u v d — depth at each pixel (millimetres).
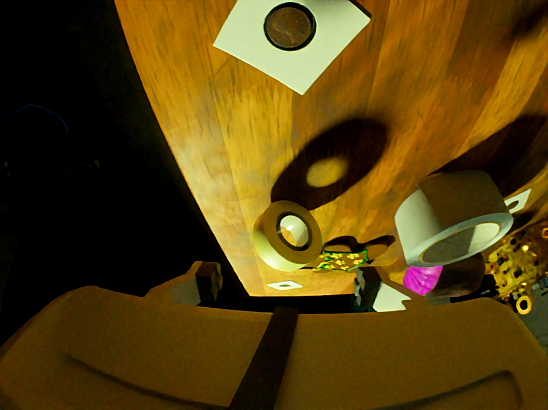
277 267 167
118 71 781
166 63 92
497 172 146
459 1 55
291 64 95
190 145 139
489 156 133
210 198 187
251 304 5002
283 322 68
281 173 161
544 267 190
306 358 57
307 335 65
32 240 1363
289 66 96
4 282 928
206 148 141
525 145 115
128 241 2282
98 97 872
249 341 63
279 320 69
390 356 54
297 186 173
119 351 53
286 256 157
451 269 235
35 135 982
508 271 256
